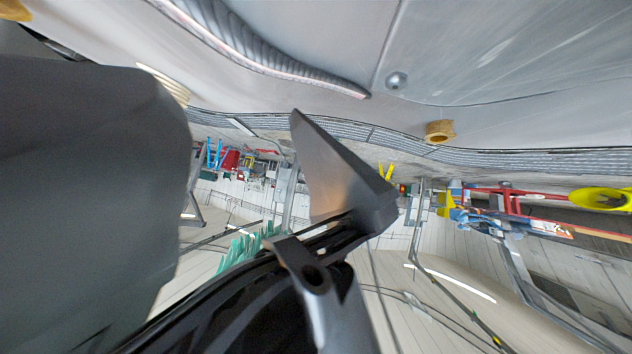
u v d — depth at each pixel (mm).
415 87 87
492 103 98
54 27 160
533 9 66
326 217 87
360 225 67
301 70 88
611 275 4767
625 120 138
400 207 6738
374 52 80
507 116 123
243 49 78
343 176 69
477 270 6147
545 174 2370
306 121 78
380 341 2251
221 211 6857
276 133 2848
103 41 150
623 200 2543
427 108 117
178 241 51
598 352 4567
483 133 144
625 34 78
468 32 66
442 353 2543
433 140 145
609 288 4792
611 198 2592
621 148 1500
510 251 3658
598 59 84
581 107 122
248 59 81
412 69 76
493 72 80
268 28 82
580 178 2437
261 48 79
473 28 66
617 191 2523
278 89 137
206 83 146
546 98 112
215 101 177
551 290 5097
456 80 82
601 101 119
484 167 2270
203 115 2272
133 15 114
